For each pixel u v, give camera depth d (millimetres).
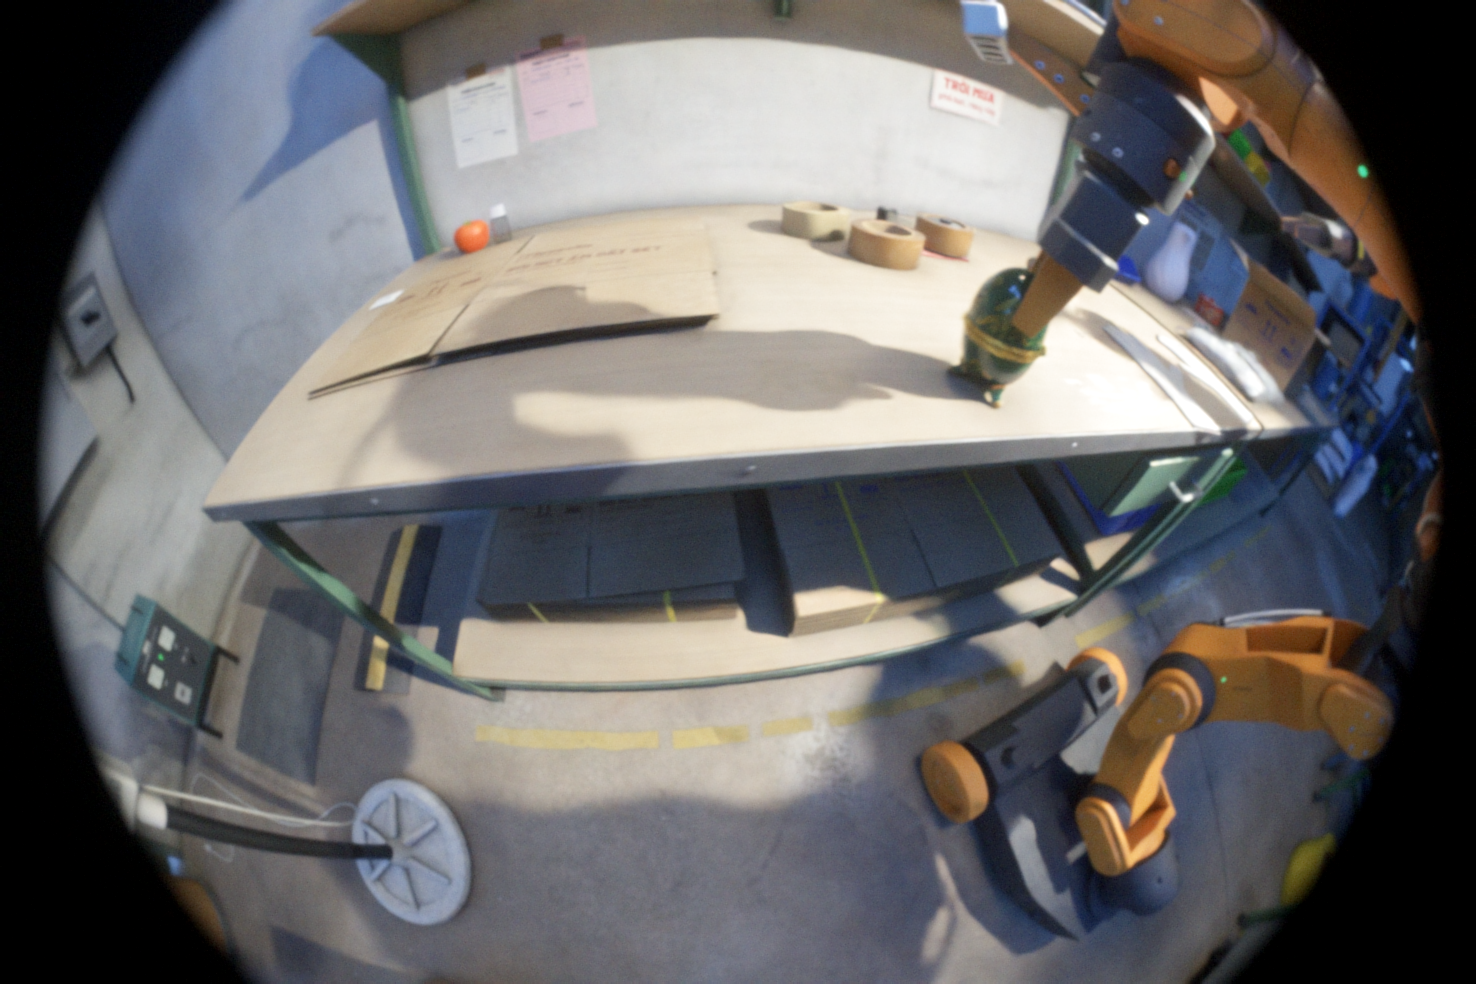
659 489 284
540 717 852
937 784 721
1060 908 369
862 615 795
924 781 749
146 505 448
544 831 661
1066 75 125
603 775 773
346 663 844
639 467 266
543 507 895
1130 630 947
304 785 542
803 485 951
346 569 1065
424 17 306
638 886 599
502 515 876
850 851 659
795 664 789
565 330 356
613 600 760
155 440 502
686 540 848
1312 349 357
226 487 234
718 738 851
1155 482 414
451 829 593
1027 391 334
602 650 797
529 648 786
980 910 503
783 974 454
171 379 567
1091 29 265
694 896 592
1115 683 638
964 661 958
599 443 275
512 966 397
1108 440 309
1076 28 292
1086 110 132
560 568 792
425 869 491
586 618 809
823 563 814
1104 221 158
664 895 589
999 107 597
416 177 570
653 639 820
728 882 618
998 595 876
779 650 809
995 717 843
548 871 595
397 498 256
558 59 491
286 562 341
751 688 936
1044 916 387
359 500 250
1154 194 125
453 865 530
